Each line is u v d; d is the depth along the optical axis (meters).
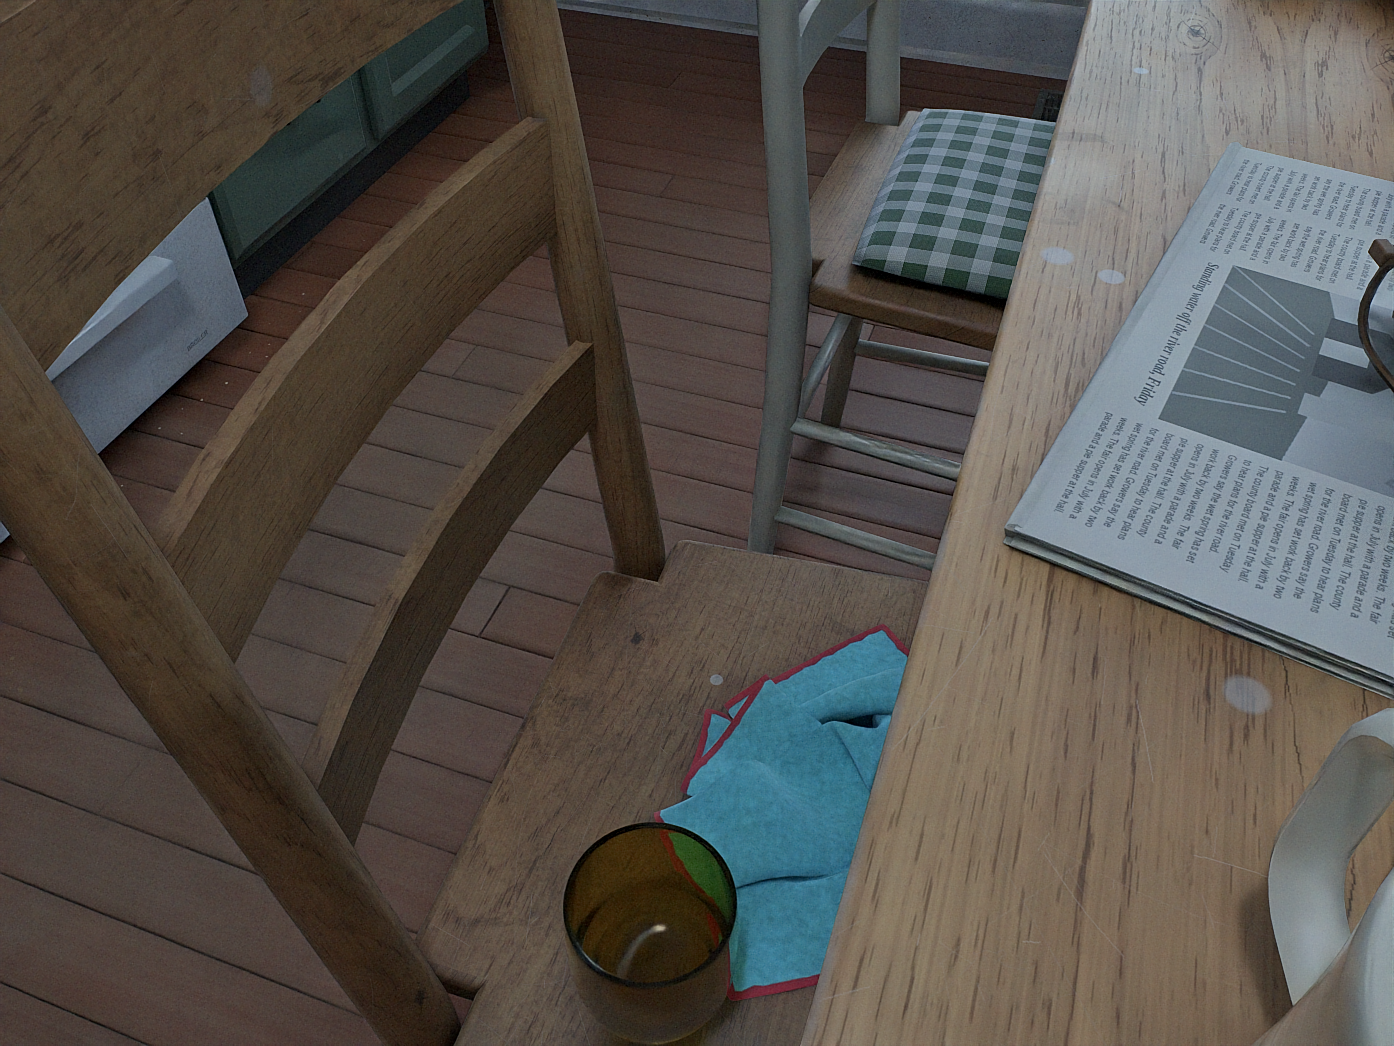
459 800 1.125
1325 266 0.420
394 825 1.105
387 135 1.906
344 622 1.288
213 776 0.365
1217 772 0.274
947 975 0.239
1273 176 0.468
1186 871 0.256
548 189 0.552
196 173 0.351
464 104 2.219
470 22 2.042
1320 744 0.279
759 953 0.556
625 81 2.294
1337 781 0.201
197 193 0.353
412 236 0.460
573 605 1.305
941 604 0.312
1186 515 0.328
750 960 0.553
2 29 0.268
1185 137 0.506
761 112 2.192
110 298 1.350
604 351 0.624
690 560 0.744
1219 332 0.391
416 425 1.532
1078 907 0.250
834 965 0.241
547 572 1.341
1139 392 0.367
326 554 1.363
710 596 0.722
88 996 0.988
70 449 0.285
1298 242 0.432
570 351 0.613
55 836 1.098
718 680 0.675
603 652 0.690
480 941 0.562
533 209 0.546
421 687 1.224
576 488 1.443
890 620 0.707
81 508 0.291
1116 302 0.415
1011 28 2.269
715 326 1.692
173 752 0.360
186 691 0.339
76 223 0.301
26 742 1.175
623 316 1.711
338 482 1.452
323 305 0.423
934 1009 0.234
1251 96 0.535
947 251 0.955
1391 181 0.477
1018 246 0.958
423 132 2.110
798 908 0.565
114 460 1.483
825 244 1.018
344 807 0.451
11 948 1.019
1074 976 0.239
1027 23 2.252
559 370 0.601
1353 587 0.308
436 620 0.529
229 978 0.999
